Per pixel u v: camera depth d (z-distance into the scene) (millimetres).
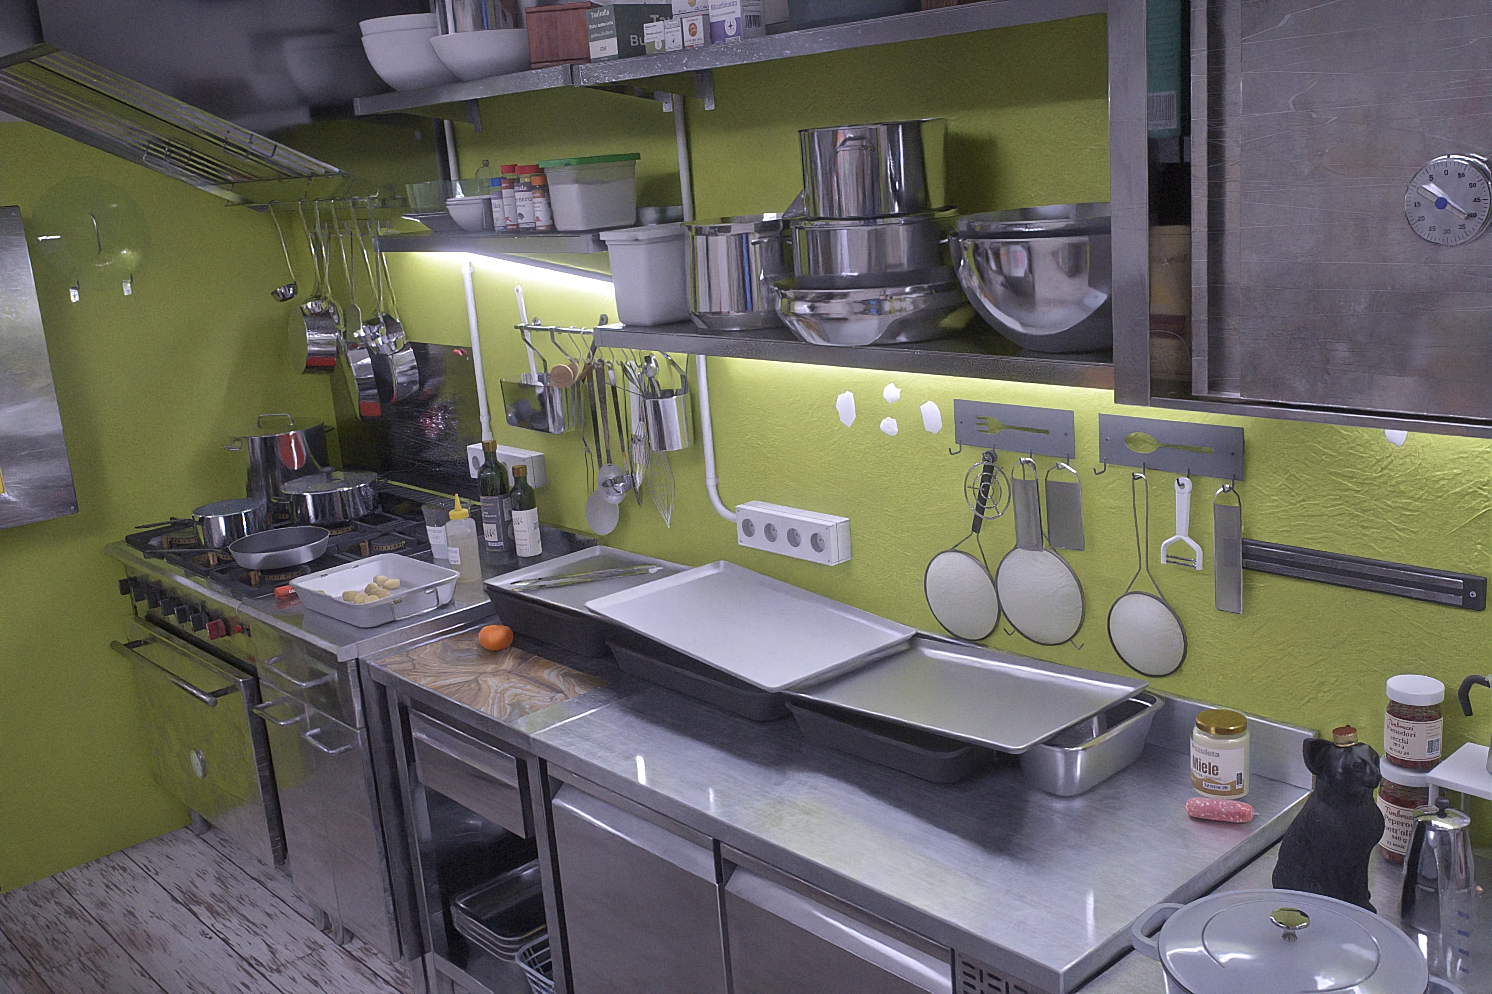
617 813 2448
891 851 2032
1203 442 2130
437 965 3117
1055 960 1738
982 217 2124
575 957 2621
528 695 2732
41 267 3805
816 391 2738
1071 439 2307
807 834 2101
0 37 3076
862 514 2718
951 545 2566
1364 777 1754
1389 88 1449
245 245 4164
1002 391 2404
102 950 3601
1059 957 1744
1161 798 2124
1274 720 2143
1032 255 1869
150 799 4183
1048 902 1868
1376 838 1799
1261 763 2161
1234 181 1617
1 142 3703
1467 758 1887
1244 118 1570
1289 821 2068
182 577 3574
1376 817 1792
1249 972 1569
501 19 2925
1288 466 2049
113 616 4045
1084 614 2369
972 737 2096
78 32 2917
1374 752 1771
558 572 3171
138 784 4153
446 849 3182
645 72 2445
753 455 2917
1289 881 1845
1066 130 2201
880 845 2052
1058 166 2226
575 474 3417
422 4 3415
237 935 3620
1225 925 1660
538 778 2599
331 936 3579
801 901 2118
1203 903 1732
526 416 3318
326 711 3103
